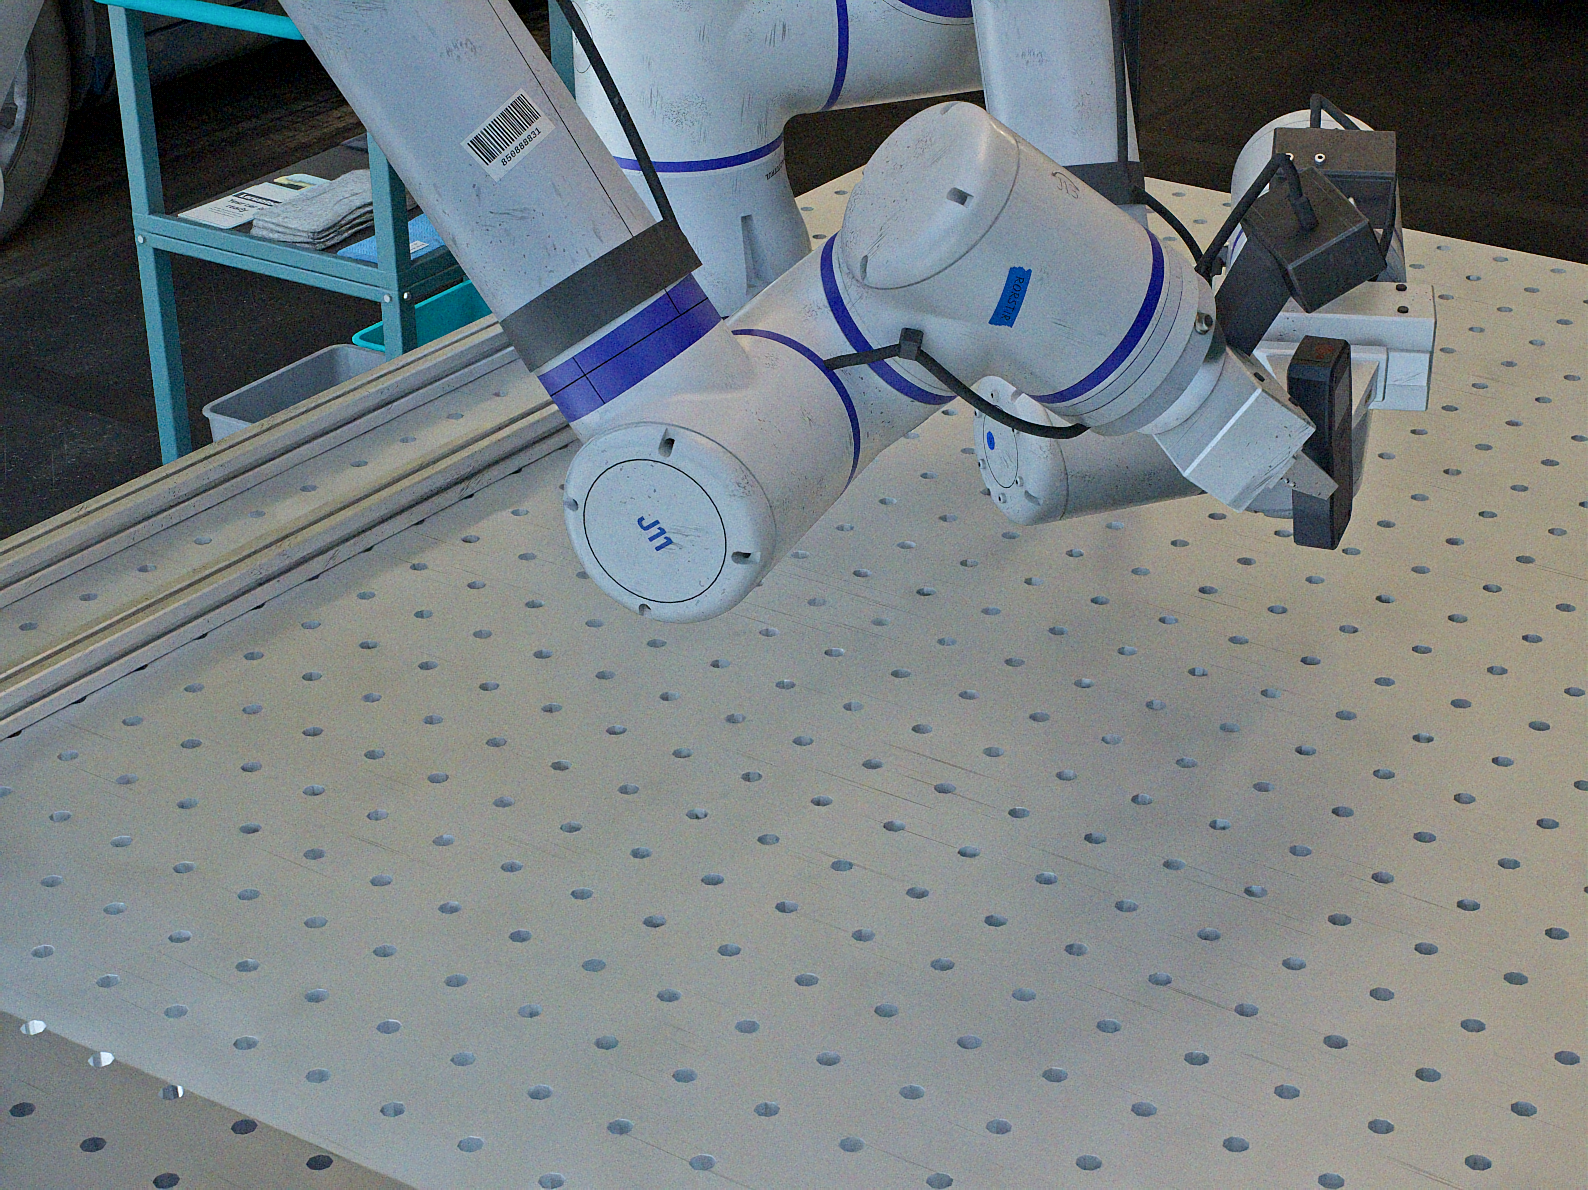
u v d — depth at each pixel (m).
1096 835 1.727
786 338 1.464
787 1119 1.492
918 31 2.310
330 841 1.735
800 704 1.868
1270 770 1.785
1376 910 1.649
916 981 1.596
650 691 1.887
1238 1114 1.488
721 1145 1.474
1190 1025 1.556
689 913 1.660
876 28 2.318
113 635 1.902
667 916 1.657
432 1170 1.461
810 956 1.620
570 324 1.387
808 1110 1.498
